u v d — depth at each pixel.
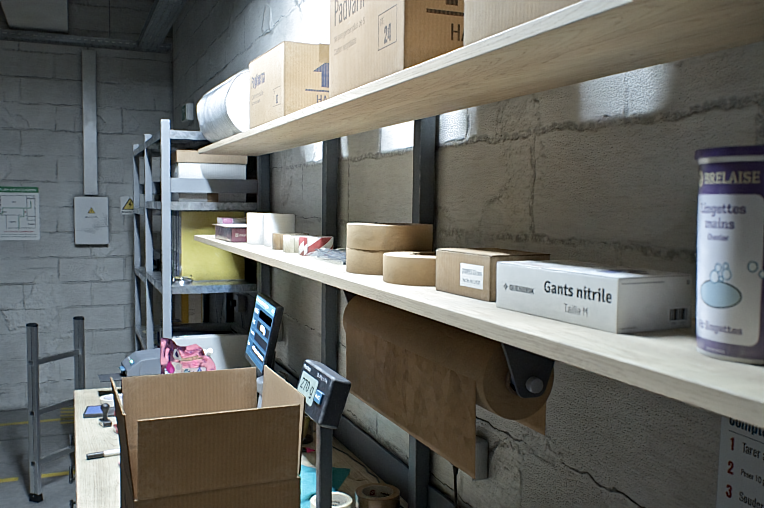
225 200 3.270
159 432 1.272
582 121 1.262
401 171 1.954
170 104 6.193
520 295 0.998
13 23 5.369
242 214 3.434
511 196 1.469
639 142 1.137
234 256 3.432
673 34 0.844
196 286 3.227
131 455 1.559
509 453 1.491
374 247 1.483
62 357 4.249
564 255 1.314
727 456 0.991
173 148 3.841
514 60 1.007
